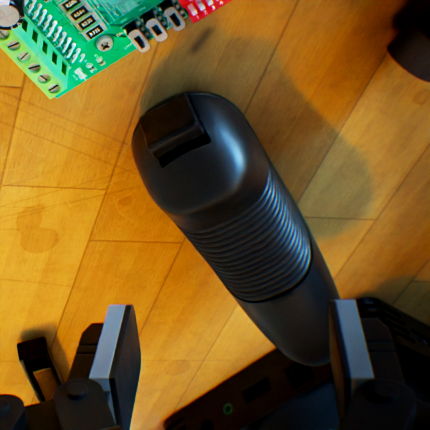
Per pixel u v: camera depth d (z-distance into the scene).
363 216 0.347
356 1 0.264
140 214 0.326
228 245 0.281
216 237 0.279
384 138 0.313
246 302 0.298
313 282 0.292
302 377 0.407
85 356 0.214
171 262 0.352
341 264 0.370
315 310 0.295
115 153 0.299
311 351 0.306
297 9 0.263
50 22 0.232
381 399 0.171
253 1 0.259
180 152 0.267
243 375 0.423
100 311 0.371
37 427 0.190
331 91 0.292
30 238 0.328
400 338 0.377
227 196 0.259
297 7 0.263
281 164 0.316
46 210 0.317
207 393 0.437
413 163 0.326
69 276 0.349
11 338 0.377
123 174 0.308
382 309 0.387
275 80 0.284
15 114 0.279
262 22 0.265
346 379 0.182
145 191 0.317
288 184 0.325
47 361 0.382
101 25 0.235
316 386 0.390
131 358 0.221
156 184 0.267
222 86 0.283
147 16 0.233
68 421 0.183
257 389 0.418
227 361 0.419
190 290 0.369
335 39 0.275
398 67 0.288
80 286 0.355
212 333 0.397
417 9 0.270
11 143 0.289
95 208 0.320
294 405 0.401
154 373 0.417
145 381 0.422
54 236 0.329
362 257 0.368
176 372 0.420
